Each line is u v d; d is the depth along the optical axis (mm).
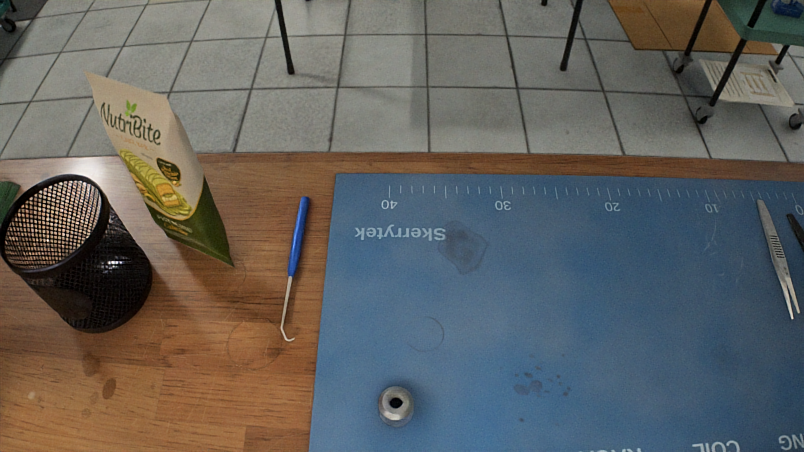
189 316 438
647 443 366
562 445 369
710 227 472
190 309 442
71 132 1790
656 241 465
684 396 384
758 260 450
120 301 415
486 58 1936
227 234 484
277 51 1991
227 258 454
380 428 381
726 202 488
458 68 1905
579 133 1713
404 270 455
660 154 1658
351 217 488
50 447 373
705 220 476
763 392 381
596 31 2032
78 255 356
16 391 398
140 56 2020
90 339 426
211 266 465
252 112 1803
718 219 476
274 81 1891
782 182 501
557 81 1859
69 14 2252
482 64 1916
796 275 439
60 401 394
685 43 1987
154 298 448
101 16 2216
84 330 422
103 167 537
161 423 386
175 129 334
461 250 465
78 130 1794
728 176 510
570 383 395
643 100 1802
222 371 410
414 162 527
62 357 416
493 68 1903
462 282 448
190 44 2046
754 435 362
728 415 373
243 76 1915
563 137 1704
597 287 441
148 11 2209
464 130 1728
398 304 438
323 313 435
